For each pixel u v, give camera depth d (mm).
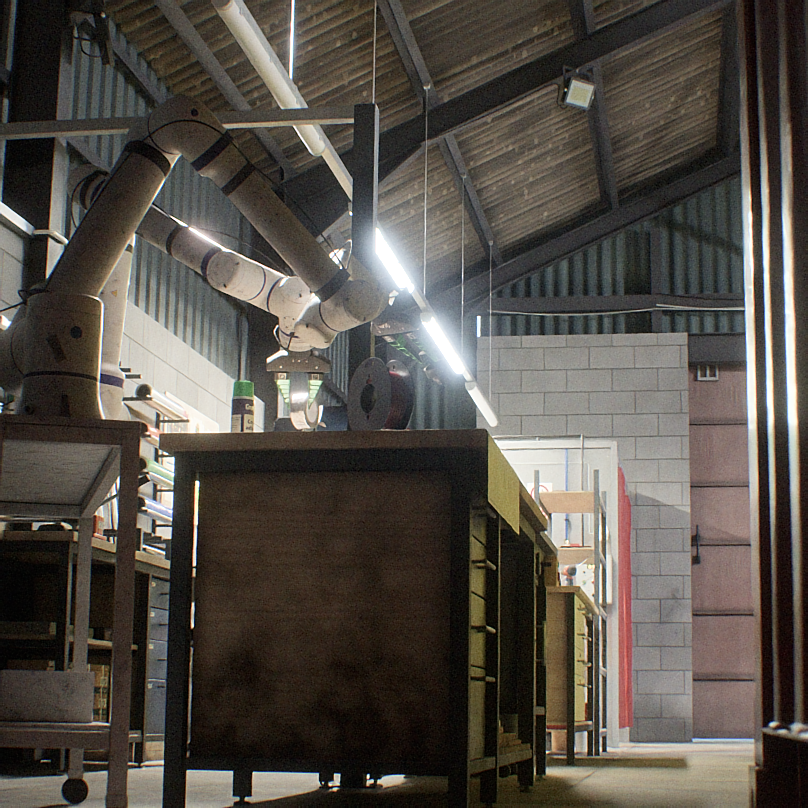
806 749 1391
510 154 14539
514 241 16944
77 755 4357
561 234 17125
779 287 1449
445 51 12010
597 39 12384
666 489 16259
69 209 8954
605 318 16895
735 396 16658
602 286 16966
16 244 7630
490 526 4518
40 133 6296
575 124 14507
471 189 14402
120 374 4458
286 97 7479
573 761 8431
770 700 1642
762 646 1657
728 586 16327
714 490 16519
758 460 1691
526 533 5335
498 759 4431
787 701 1386
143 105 10201
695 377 16753
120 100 9772
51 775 6117
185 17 9647
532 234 16941
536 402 16609
